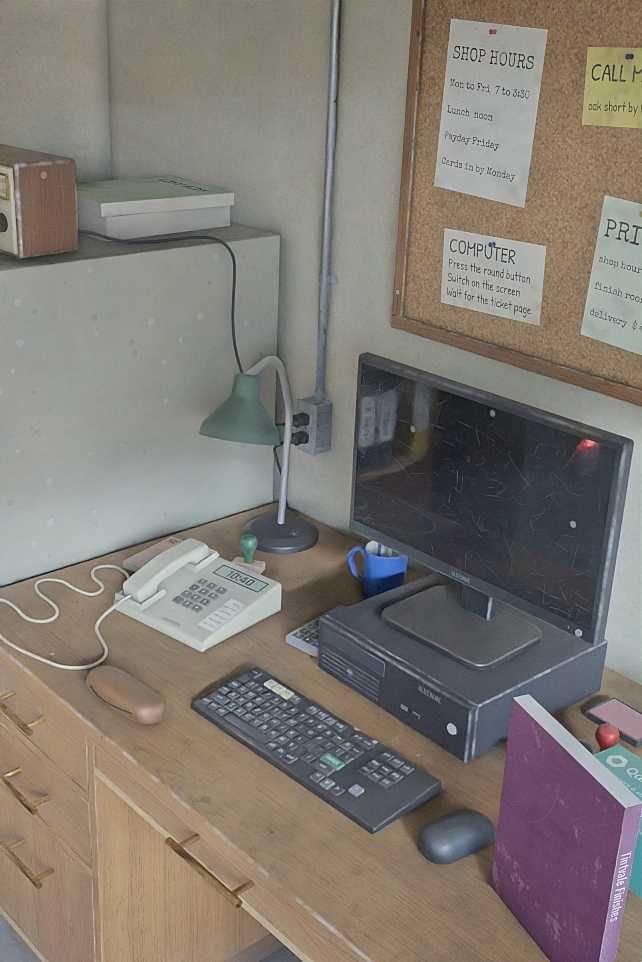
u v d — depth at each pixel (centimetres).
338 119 219.9
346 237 225.5
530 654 181.1
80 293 208.7
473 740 169.8
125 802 192.7
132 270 214.5
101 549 229.8
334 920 141.3
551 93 182.3
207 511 245.4
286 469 234.1
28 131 263.8
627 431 187.6
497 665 177.2
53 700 184.1
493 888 147.1
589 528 162.5
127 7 260.9
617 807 120.6
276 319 241.5
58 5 259.3
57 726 192.4
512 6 184.0
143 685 180.0
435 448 180.2
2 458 208.6
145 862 200.4
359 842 154.3
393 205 214.4
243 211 247.0
